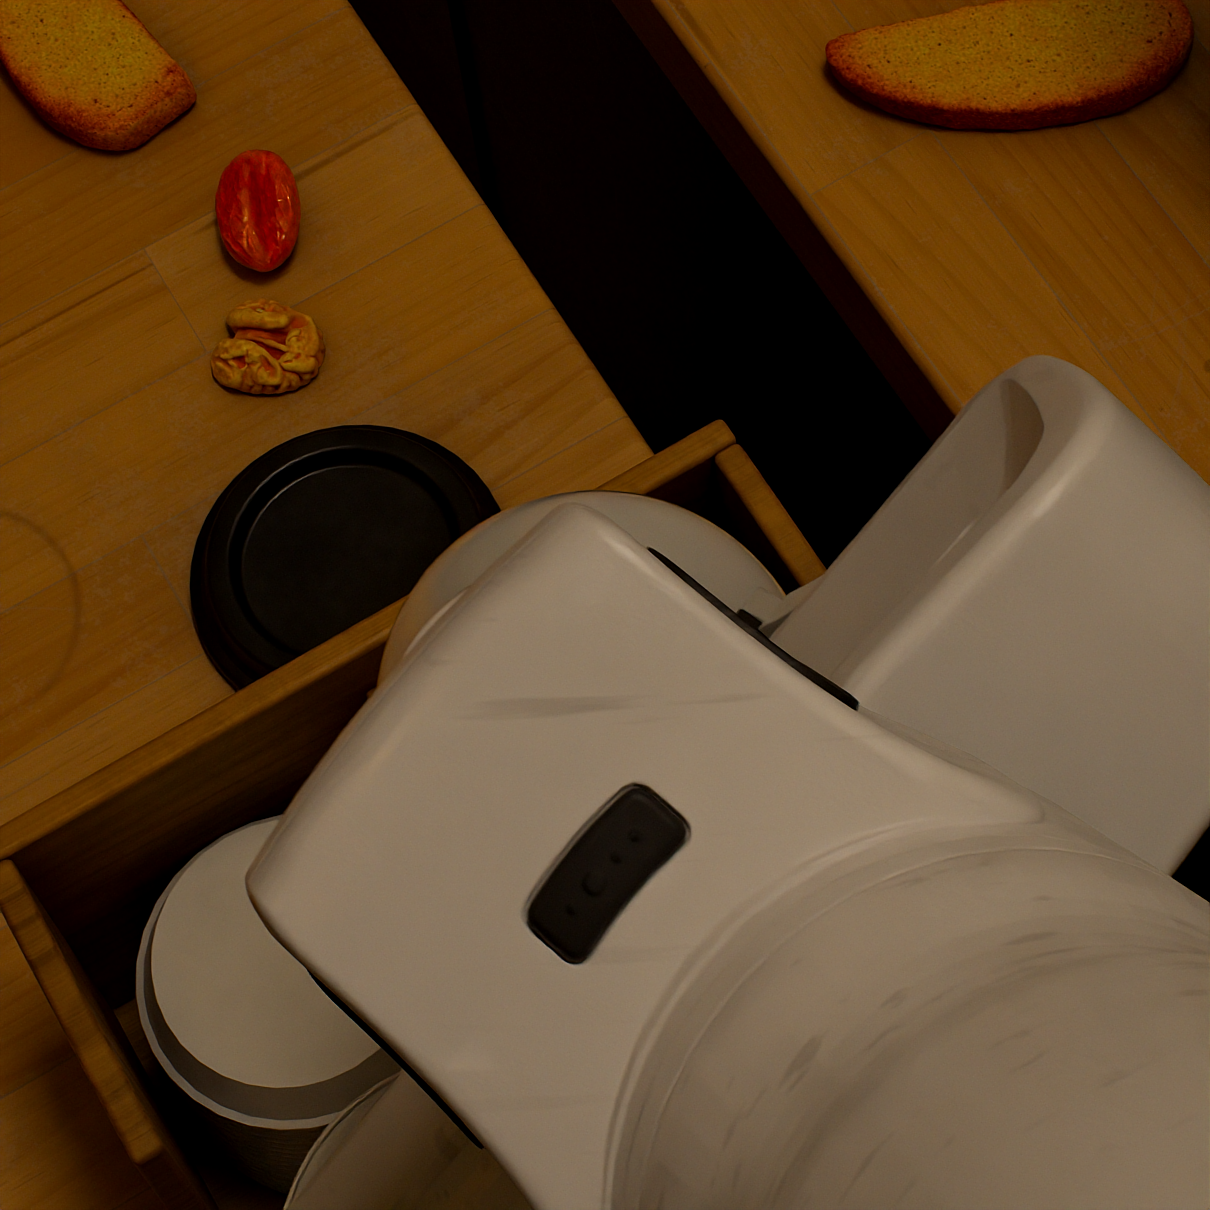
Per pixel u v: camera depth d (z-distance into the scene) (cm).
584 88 122.1
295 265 96.6
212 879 78.6
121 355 95.8
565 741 37.3
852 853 37.2
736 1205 34.1
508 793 37.3
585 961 37.3
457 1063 37.3
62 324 96.4
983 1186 29.1
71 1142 85.5
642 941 37.3
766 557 78.3
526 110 133.0
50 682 91.3
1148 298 93.9
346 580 90.7
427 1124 47.9
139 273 97.0
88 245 97.5
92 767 90.1
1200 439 91.8
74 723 90.7
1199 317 93.4
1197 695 44.6
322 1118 77.0
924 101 95.9
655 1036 37.0
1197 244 94.5
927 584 44.1
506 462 93.2
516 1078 37.3
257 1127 77.2
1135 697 44.4
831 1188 31.2
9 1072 86.4
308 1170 72.2
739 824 37.3
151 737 90.3
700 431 78.4
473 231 96.7
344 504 91.8
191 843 80.0
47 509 93.7
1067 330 93.6
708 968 36.9
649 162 118.8
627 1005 37.3
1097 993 31.3
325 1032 76.7
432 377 94.6
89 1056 72.8
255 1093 76.5
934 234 95.3
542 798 37.3
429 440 93.0
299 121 98.9
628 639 37.4
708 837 37.3
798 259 107.2
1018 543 43.7
